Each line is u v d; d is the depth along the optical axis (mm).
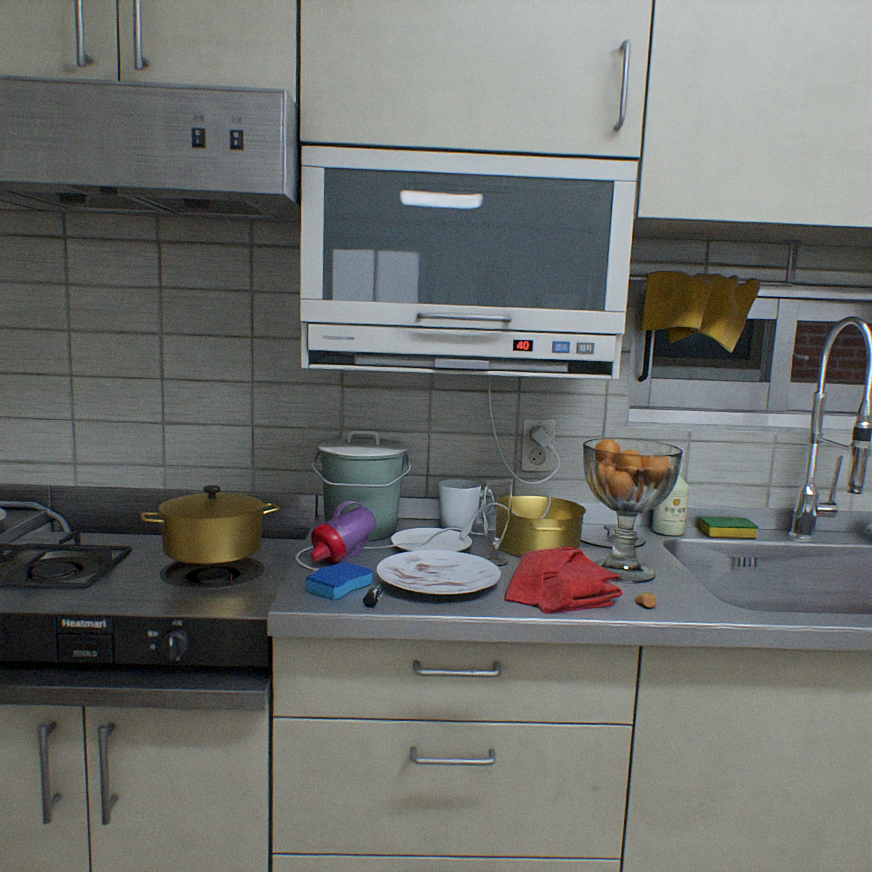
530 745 1247
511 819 1269
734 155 1319
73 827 1250
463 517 1602
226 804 1250
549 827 1274
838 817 1286
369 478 1513
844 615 1253
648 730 1249
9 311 1641
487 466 1728
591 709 1239
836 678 1242
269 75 1277
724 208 1334
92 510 1704
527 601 1244
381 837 1268
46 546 1501
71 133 1190
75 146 1193
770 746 1260
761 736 1256
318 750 1238
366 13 1264
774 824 1285
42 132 1188
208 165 1204
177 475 1712
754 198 1333
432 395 1698
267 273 1643
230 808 1252
